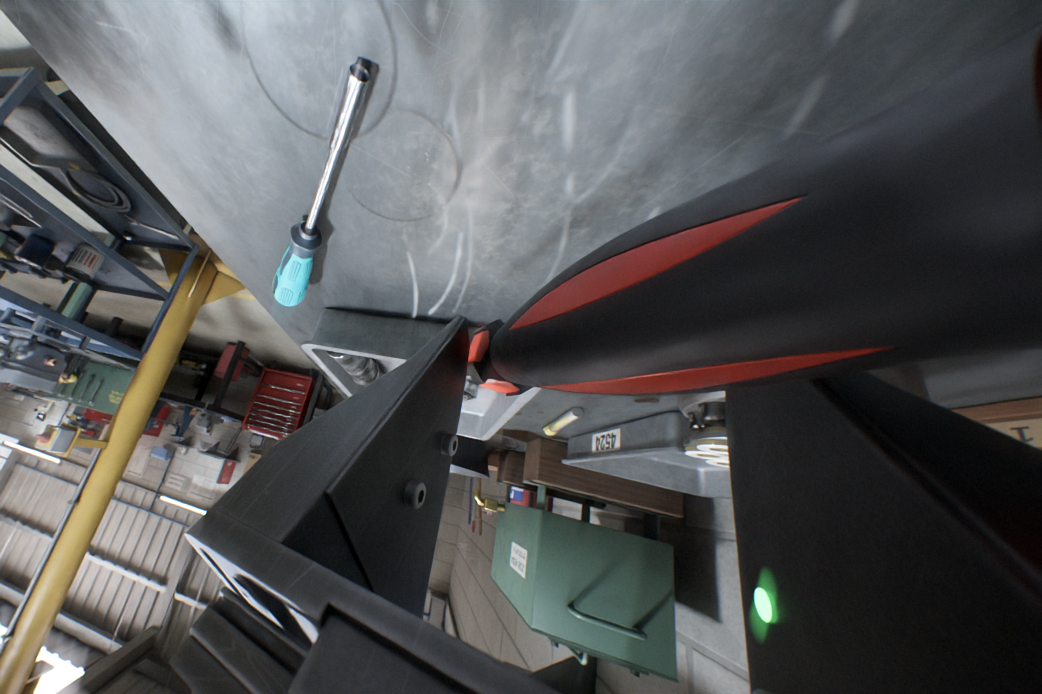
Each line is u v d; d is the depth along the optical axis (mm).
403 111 143
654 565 563
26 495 4733
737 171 132
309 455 59
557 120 131
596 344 56
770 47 99
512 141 143
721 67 105
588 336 57
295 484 54
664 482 559
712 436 201
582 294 59
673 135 126
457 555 3363
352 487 56
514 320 83
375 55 127
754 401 59
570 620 557
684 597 620
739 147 124
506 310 268
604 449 477
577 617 557
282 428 3954
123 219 1718
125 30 141
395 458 68
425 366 77
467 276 239
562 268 207
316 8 118
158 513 4330
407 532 76
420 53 122
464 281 246
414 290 275
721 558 562
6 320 1339
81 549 1665
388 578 70
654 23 100
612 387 62
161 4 129
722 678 522
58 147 1320
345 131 148
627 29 103
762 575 55
